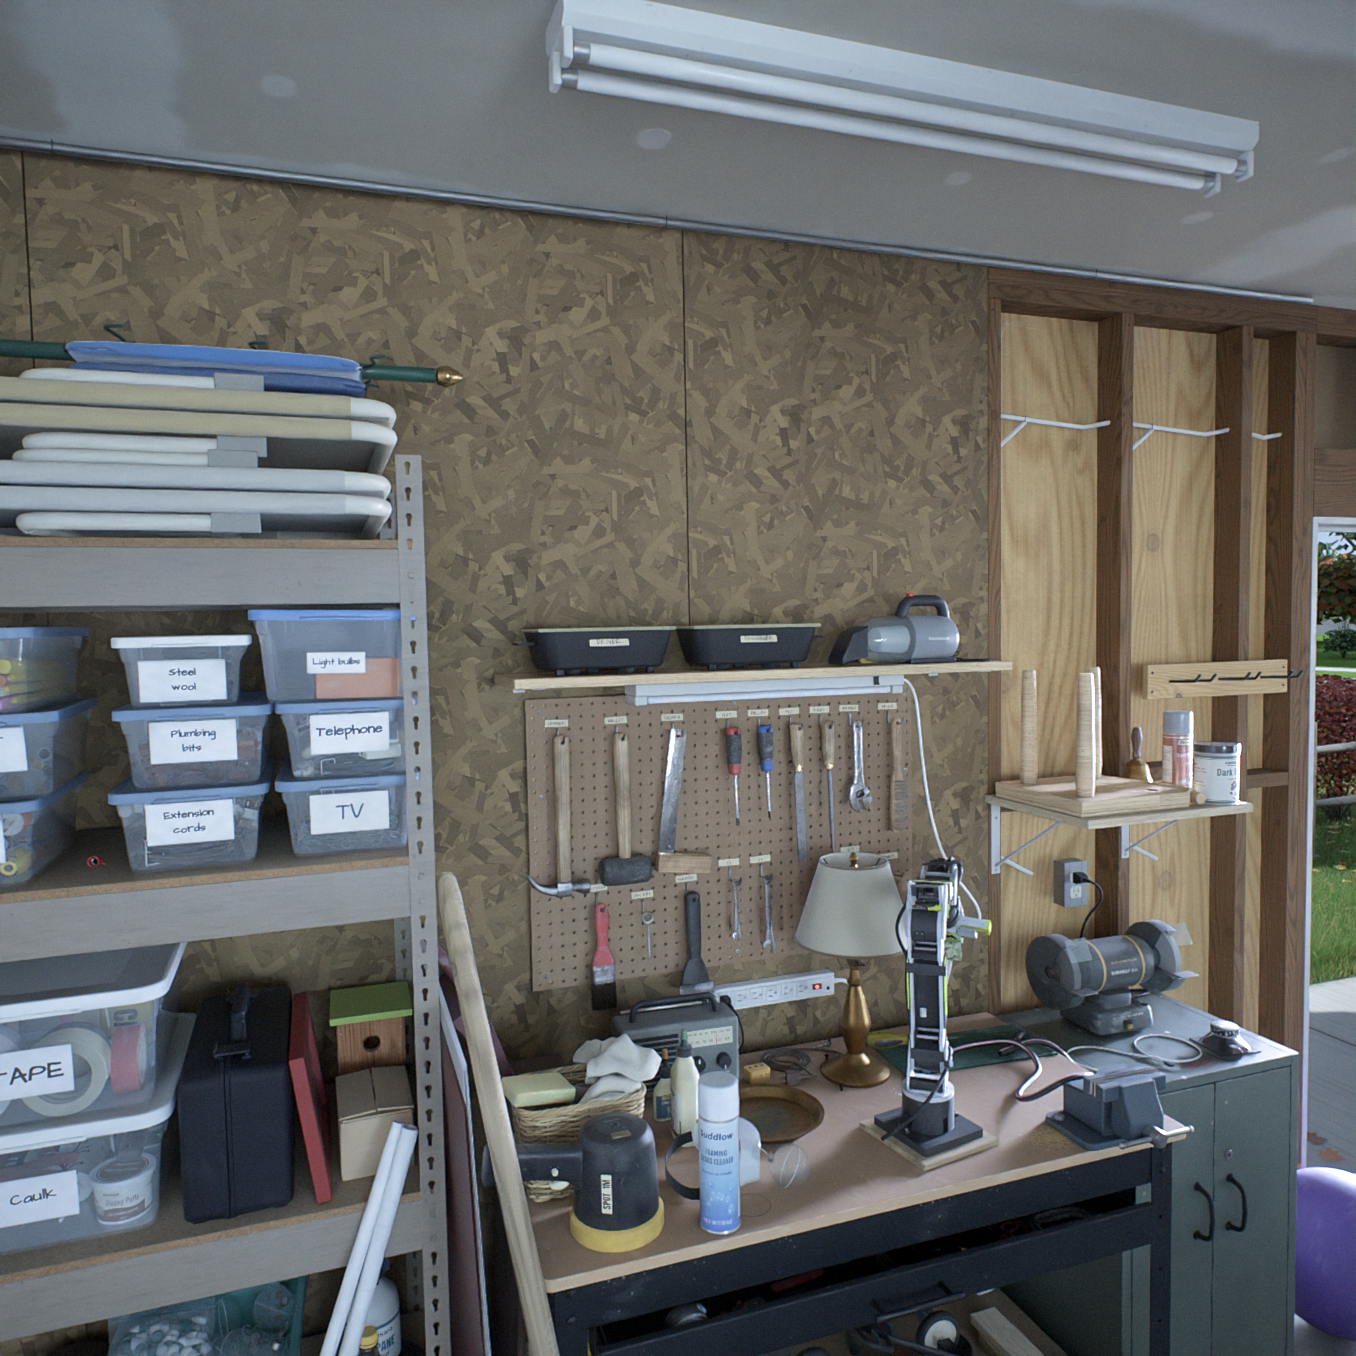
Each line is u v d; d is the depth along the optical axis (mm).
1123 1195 1926
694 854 2169
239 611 1908
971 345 2420
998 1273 1746
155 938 1446
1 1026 1513
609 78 1432
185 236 1846
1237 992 2812
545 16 1397
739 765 2185
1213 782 2306
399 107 1635
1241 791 2780
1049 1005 2405
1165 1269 1907
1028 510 2601
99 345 1379
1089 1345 2246
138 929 1438
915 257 2357
